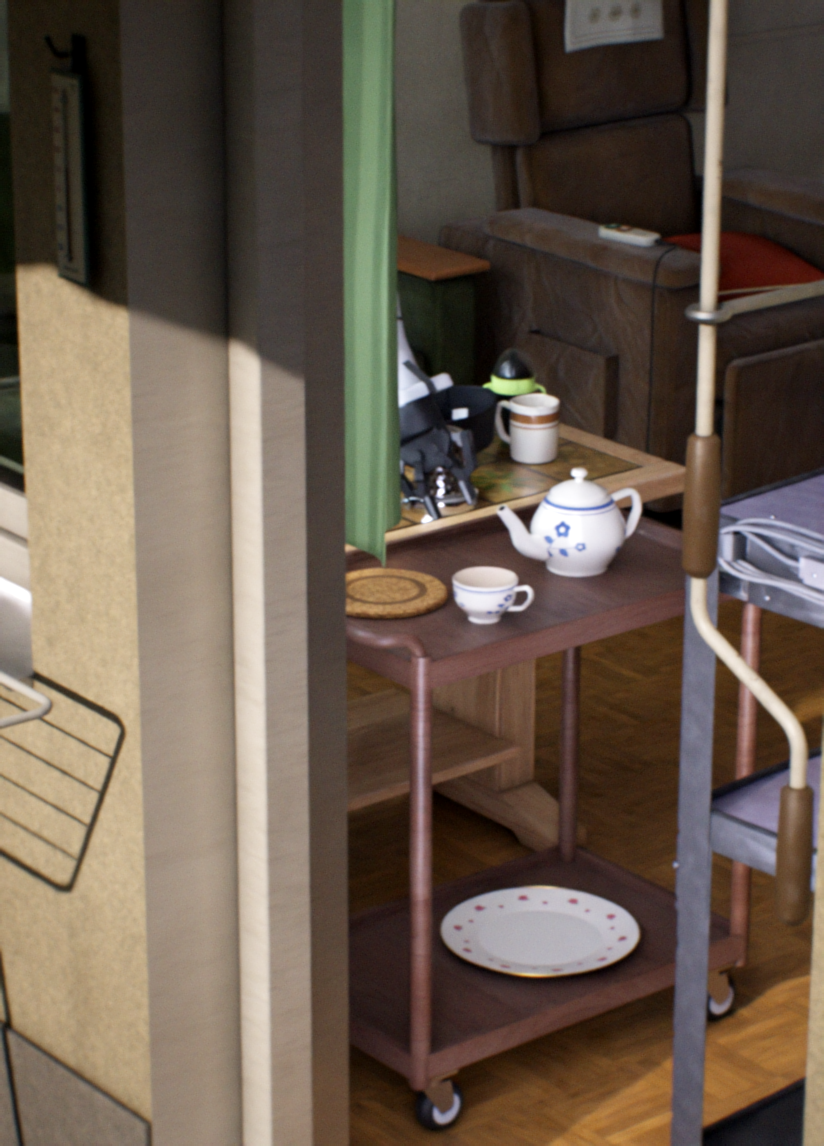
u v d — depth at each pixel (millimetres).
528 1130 4557
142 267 3583
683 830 3975
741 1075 4710
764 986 4976
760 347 6808
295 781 3852
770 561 3768
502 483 5200
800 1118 4202
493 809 5504
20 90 3664
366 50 3943
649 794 5665
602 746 5868
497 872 5028
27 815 4015
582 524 4594
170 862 3842
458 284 6797
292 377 3682
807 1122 2980
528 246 6909
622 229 6746
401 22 7631
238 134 3580
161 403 3650
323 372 3787
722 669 6229
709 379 2552
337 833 4000
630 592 4575
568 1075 4708
